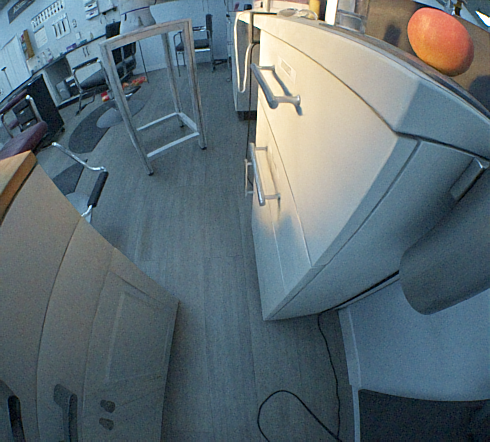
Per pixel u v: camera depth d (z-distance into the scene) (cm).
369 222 13.7
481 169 7.0
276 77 26.6
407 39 22.5
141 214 106.3
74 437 11.6
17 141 53.2
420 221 14.8
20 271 15.4
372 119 9.1
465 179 8.7
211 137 143.0
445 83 5.2
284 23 16.4
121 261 41.2
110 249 37.3
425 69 5.7
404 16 19.1
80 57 172.2
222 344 71.9
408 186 10.3
